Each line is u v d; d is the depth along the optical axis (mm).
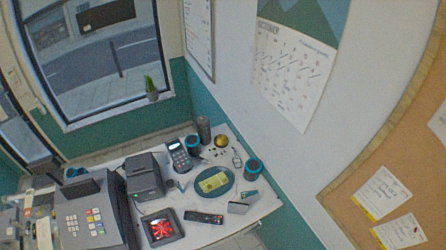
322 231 452
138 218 585
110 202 481
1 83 596
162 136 2147
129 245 419
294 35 381
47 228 377
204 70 1123
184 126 2299
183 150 753
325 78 340
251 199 696
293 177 566
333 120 354
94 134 1641
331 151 378
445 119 101
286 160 583
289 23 380
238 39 639
